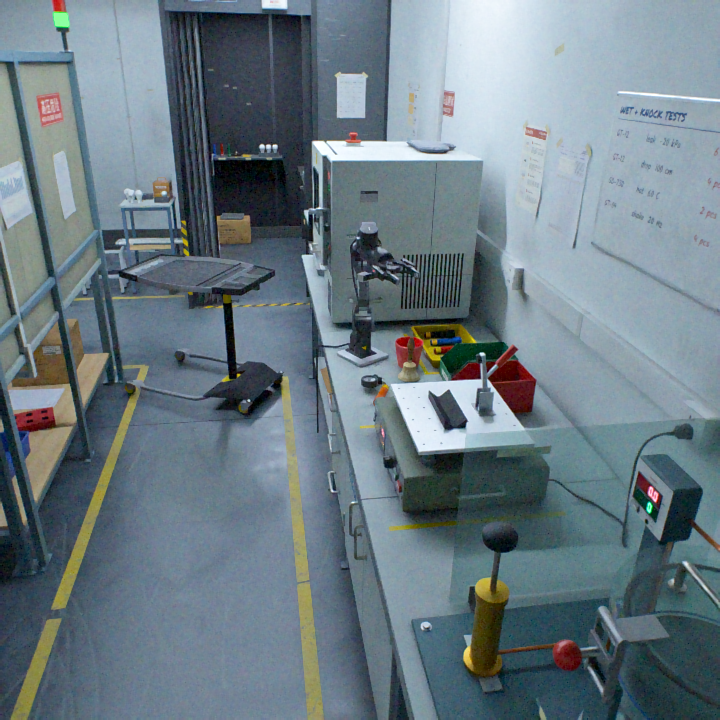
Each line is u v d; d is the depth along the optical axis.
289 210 7.194
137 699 1.987
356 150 2.690
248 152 6.865
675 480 0.940
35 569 2.476
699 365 1.437
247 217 7.021
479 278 2.886
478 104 2.792
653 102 1.539
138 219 6.990
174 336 4.610
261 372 3.800
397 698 1.537
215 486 2.990
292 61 6.557
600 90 1.797
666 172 1.502
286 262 6.376
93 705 1.966
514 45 2.376
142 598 2.360
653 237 1.564
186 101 4.546
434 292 2.703
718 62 1.334
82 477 3.036
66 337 2.889
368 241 2.031
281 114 6.755
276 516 2.801
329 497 2.931
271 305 5.234
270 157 6.690
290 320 4.939
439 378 2.293
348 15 4.426
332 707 1.974
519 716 1.091
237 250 6.749
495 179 2.632
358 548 2.052
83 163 3.394
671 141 1.479
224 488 2.977
